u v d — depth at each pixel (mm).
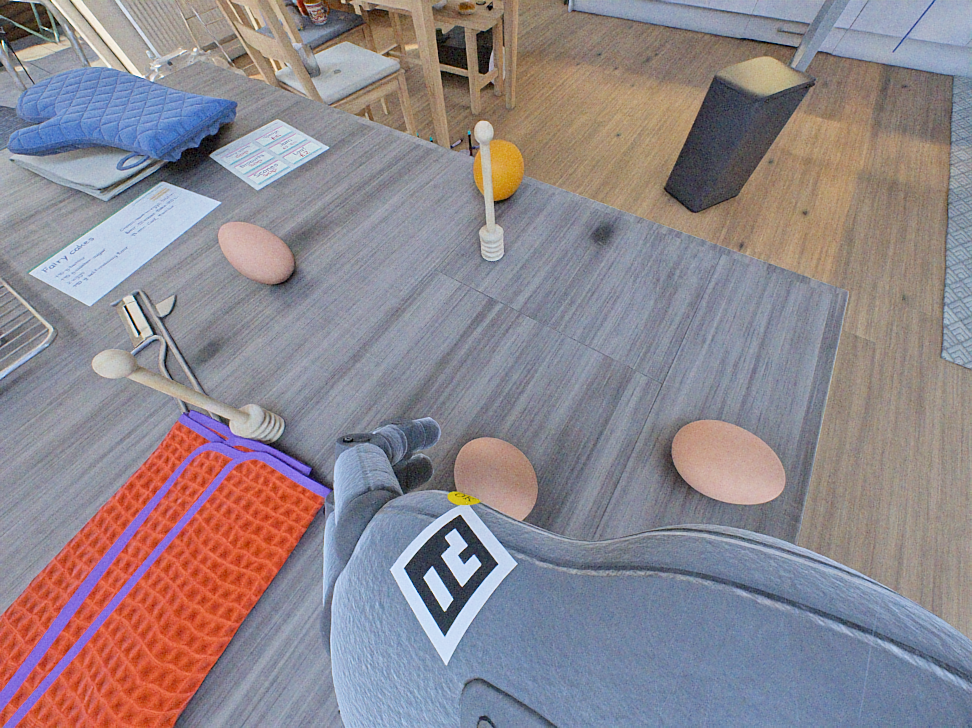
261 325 274
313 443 224
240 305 285
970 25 1926
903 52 2155
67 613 171
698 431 183
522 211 328
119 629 165
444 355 253
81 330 280
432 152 384
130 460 224
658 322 259
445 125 1728
